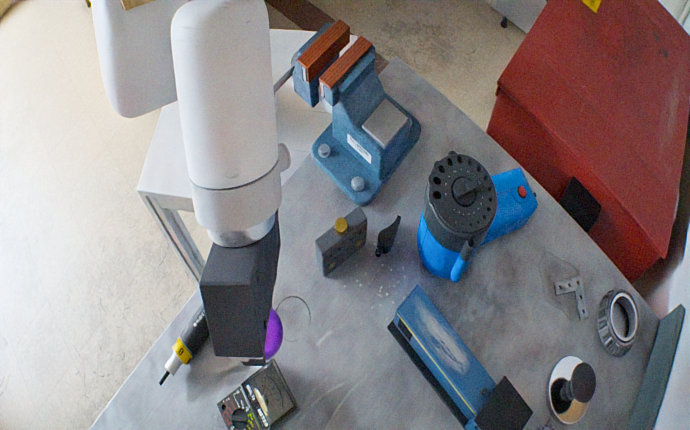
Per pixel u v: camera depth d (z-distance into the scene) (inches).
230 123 11.04
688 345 18.10
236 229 12.24
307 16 84.46
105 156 72.81
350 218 23.76
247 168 11.72
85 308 61.27
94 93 79.44
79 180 70.99
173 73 12.36
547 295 24.33
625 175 26.03
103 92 79.31
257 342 12.45
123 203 68.73
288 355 23.53
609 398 21.40
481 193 21.29
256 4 10.68
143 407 22.20
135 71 11.47
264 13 11.01
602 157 26.63
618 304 23.73
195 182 12.02
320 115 33.56
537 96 28.68
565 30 31.72
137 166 71.59
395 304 24.54
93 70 82.27
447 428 21.68
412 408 22.21
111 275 63.56
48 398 54.91
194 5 10.24
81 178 71.14
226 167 11.47
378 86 26.23
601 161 26.50
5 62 88.19
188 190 31.27
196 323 22.95
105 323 60.37
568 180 28.86
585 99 28.61
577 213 27.99
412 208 26.87
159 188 31.42
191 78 10.55
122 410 22.06
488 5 86.08
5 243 66.04
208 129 11.03
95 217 67.80
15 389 54.88
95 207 68.59
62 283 62.92
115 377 57.06
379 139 25.14
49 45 87.99
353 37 36.86
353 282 25.11
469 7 85.59
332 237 23.35
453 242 21.23
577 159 26.90
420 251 24.86
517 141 31.26
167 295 62.29
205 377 23.02
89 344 58.92
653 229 24.27
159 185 31.52
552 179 30.24
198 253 42.42
